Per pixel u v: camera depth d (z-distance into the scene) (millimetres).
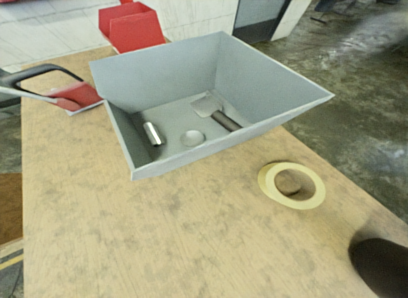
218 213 170
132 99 214
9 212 567
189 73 208
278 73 130
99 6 897
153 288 138
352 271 139
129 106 228
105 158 214
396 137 1098
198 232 161
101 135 237
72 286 141
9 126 1302
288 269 142
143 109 253
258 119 208
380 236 153
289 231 158
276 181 187
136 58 152
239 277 140
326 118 1219
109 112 179
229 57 178
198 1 1107
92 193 188
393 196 883
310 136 1131
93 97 255
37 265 150
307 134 1142
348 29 2039
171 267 146
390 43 1805
